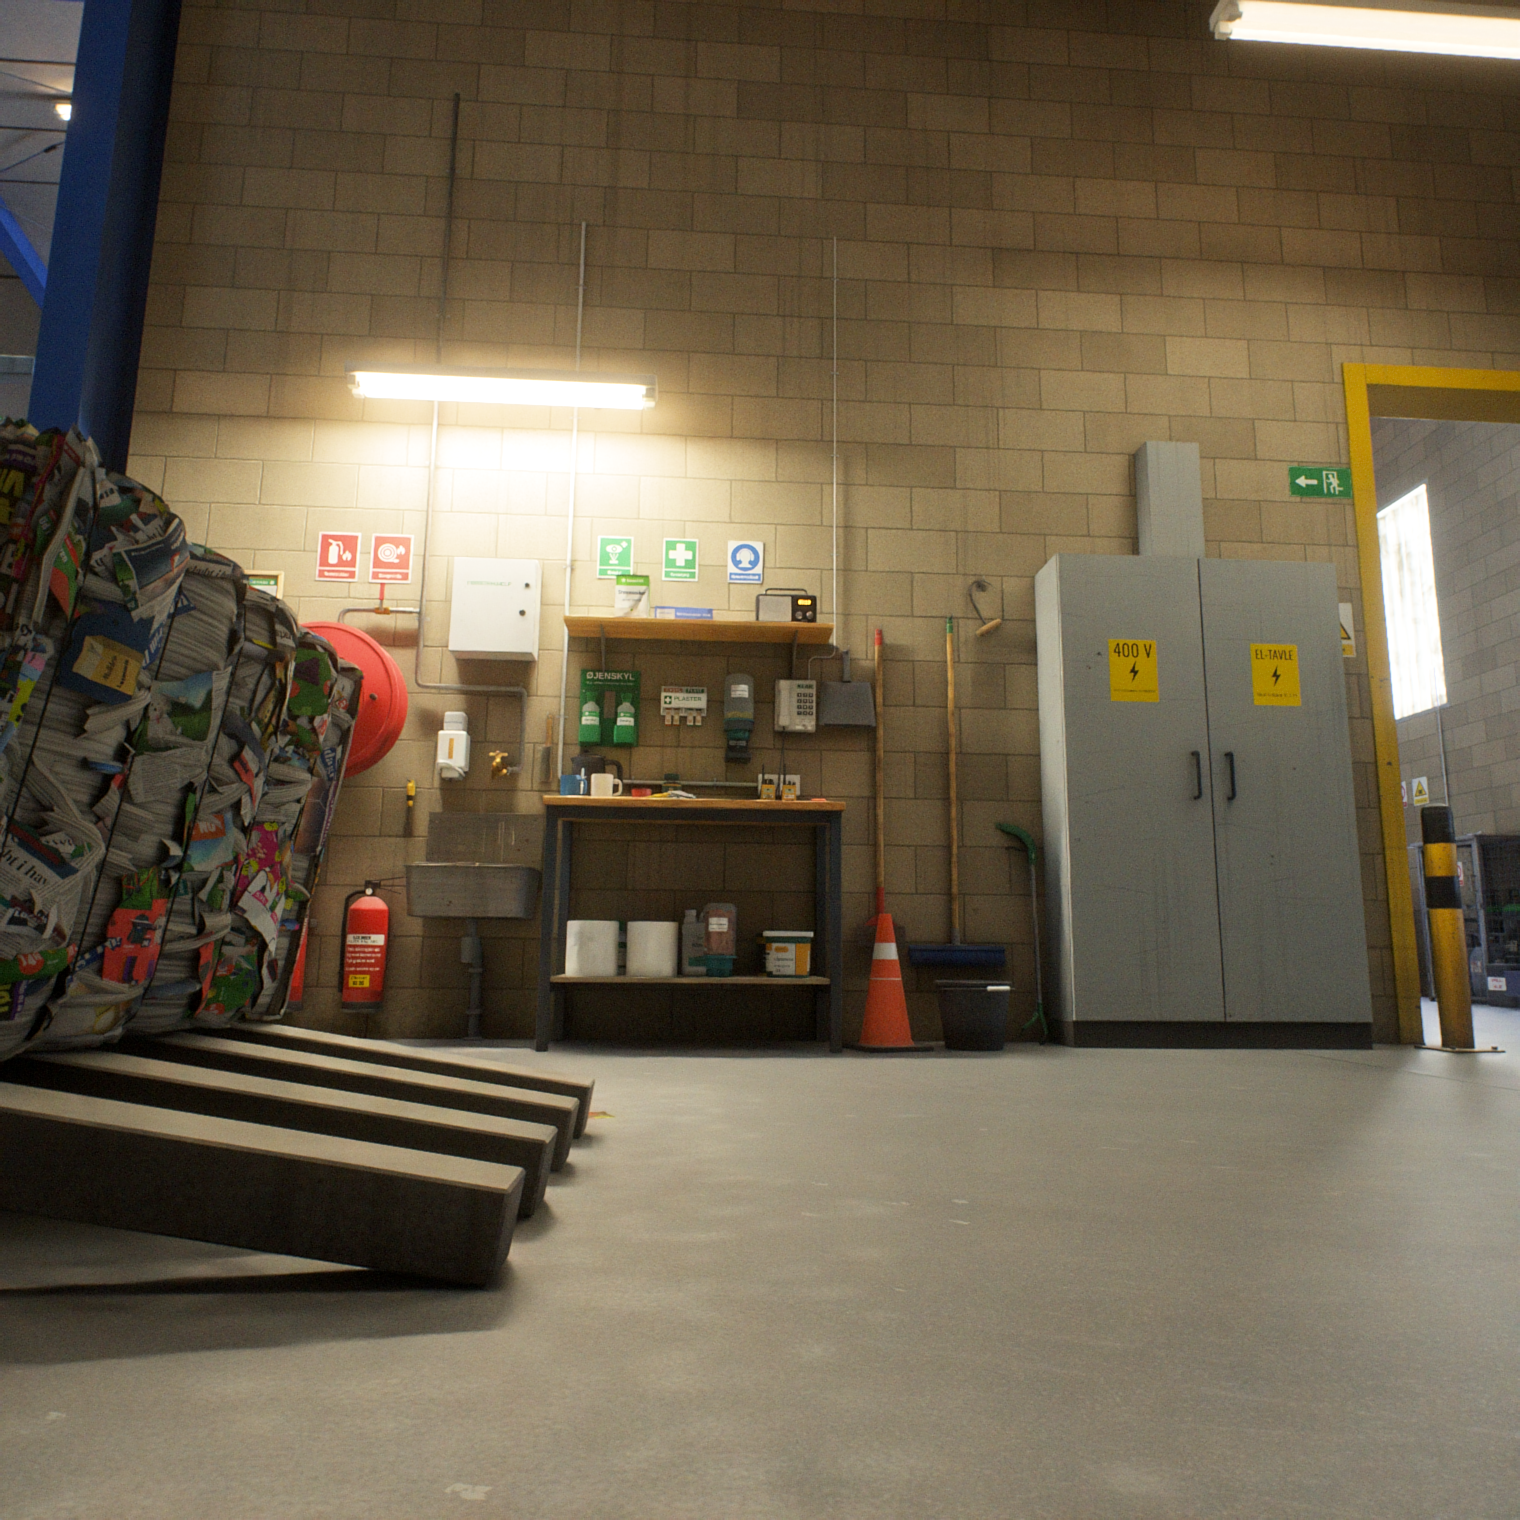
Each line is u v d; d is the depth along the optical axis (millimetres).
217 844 1720
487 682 4479
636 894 4376
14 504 1197
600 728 4426
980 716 4605
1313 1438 801
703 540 4650
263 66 4881
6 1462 742
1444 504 9803
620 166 4924
